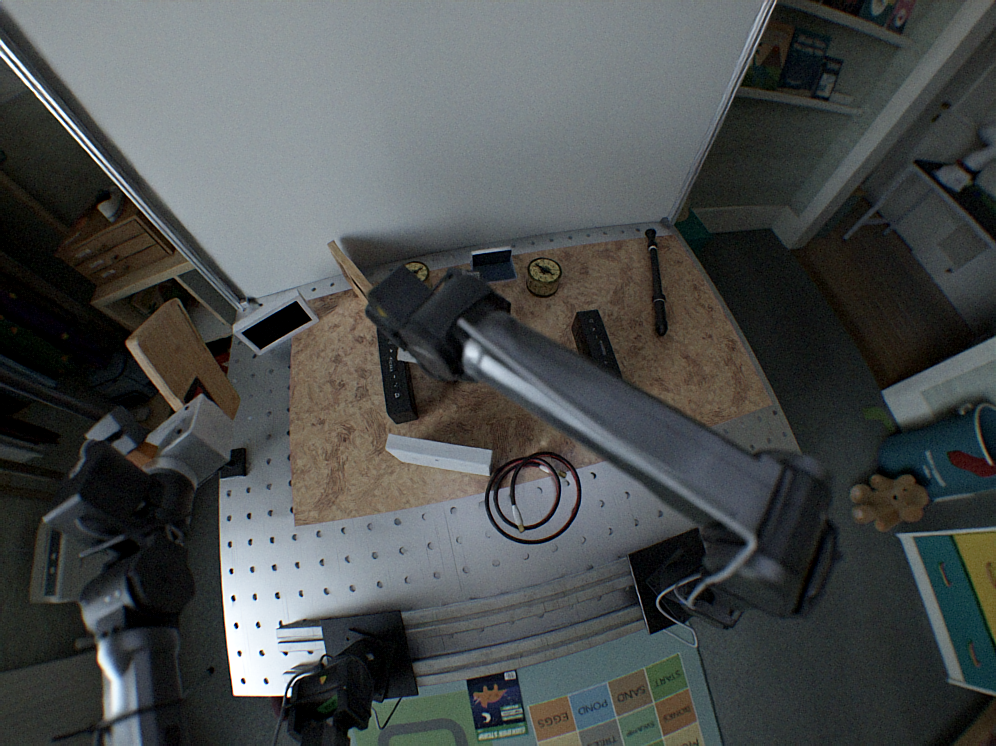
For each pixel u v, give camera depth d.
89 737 0.605
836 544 0.170
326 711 0.285
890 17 0.723
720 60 0.468
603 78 0.497
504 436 0.626
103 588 0.156
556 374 0.223
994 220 1.055
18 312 0.630
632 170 0.701
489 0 0.362
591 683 0.969
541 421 0.636
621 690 0.950
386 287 0.308
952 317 1.648
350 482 0.591
